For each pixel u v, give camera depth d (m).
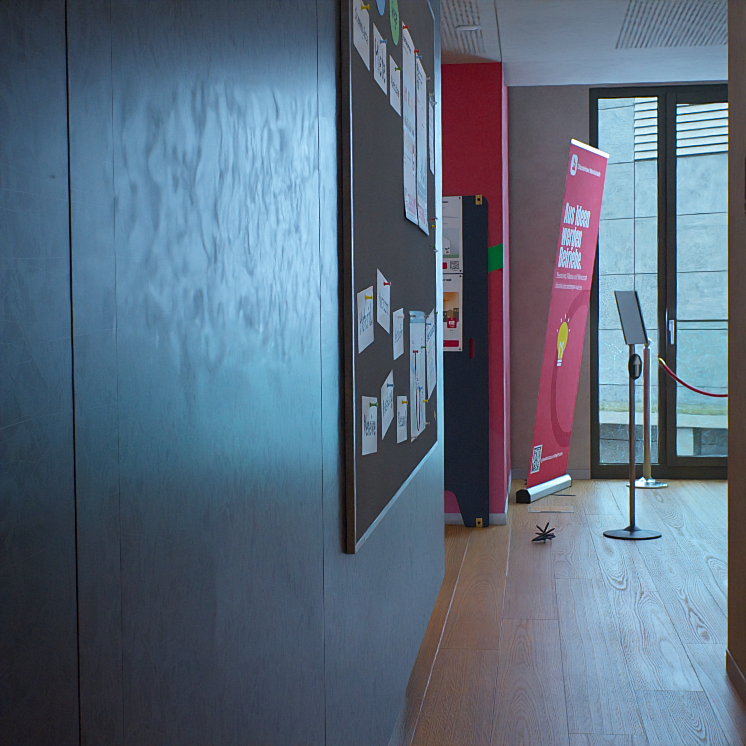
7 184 0.732
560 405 8.648
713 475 9.347
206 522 1.175
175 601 1.072
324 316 1.848
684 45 6.878
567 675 4.230
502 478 7.367
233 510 1.282
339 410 1.988
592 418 9.430
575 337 8.731
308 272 1.721
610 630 4.837
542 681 4.163
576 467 9.422
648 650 4.539
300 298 1.660
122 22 0.941
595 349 9.407
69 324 0.830
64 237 0.822
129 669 0.949
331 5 1.929
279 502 1.515
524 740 3.580
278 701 1.503
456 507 7.404
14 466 0.740
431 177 3.692
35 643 0.770
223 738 1.236
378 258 2.400
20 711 0.747
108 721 0.900
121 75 0.938
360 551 2.221
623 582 5.717
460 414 7.291
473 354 7.357
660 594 5.460
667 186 9.278
